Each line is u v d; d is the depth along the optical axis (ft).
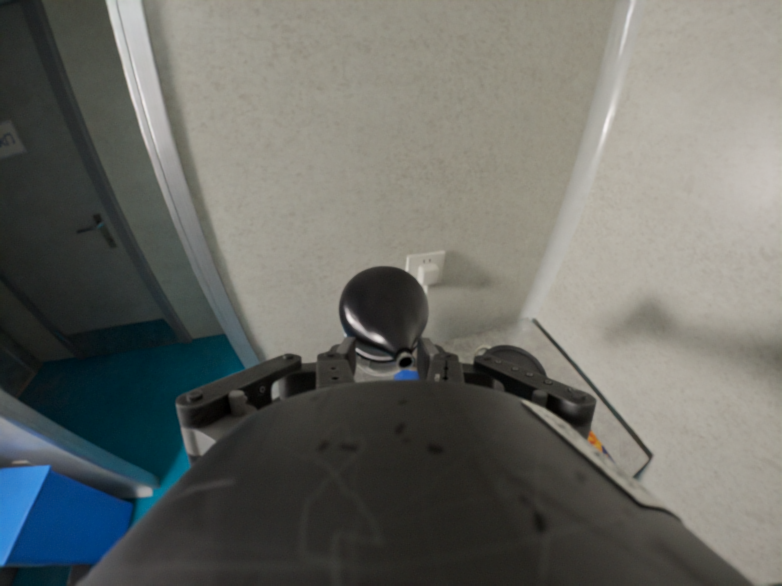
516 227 1.835
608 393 1.713
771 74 0.522
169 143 0.849
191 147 0.909
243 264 1.345
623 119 1.265
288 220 1.291
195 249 1.174
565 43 1.061
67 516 1.572
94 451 2.033
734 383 0.865
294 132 1.041
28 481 1.398
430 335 2.289
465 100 1.169
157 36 0.608
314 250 1.449
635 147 1.250
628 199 1.392
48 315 3.598
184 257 4.362
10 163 2.090
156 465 3.127
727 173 0.808
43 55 1.648
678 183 1.058
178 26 0.618
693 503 0.990
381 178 1.318
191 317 5.189
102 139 2.661
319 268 1.531
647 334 1.387
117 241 3.551
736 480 0.791
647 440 1.360
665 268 1.229
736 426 0.835
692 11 0.689
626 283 1.516
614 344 1.654
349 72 0.949
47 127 2.138
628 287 1.504
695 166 0.947
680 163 1.019
